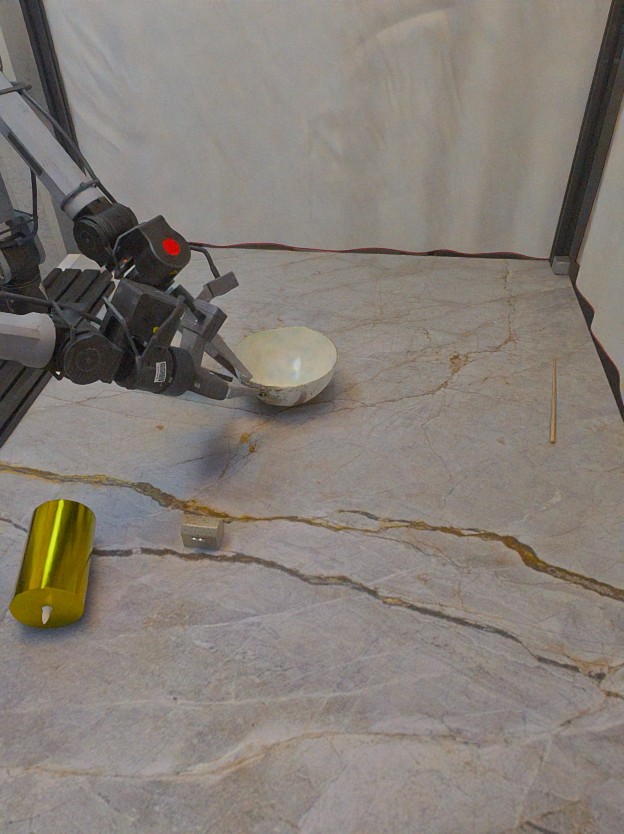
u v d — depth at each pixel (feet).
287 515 2.704
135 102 4.076
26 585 2.175
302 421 3.164
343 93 3.893
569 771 1.921
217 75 3.933
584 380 3.375
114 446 3.050
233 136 4.180
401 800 1.869
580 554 2.524
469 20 3.614
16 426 3.173
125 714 2.075
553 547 2.553
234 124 4.133
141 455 2.999
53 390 3.391
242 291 4.156
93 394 3.358
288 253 4.558
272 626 2.307
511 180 4.161
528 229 4.334
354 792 1.887
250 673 2.174
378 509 2.720
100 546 2.596
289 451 3.002
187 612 2.357
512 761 1.945
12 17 4.842
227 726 2.040
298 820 1.834
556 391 3.309
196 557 2.546
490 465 2.908
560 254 4.286
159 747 1.995
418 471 2.887
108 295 4.112
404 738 2.002
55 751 1.991
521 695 2.099
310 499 2.770
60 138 4.162
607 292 3.521
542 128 3.930
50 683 2.159
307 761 1.955
